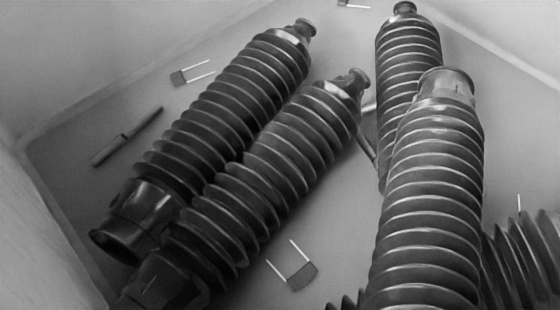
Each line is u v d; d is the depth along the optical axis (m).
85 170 0.387
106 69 0.434
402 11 0.436
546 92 0.426
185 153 0.342
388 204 0.269
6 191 0.290
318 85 0.385
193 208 0.344
